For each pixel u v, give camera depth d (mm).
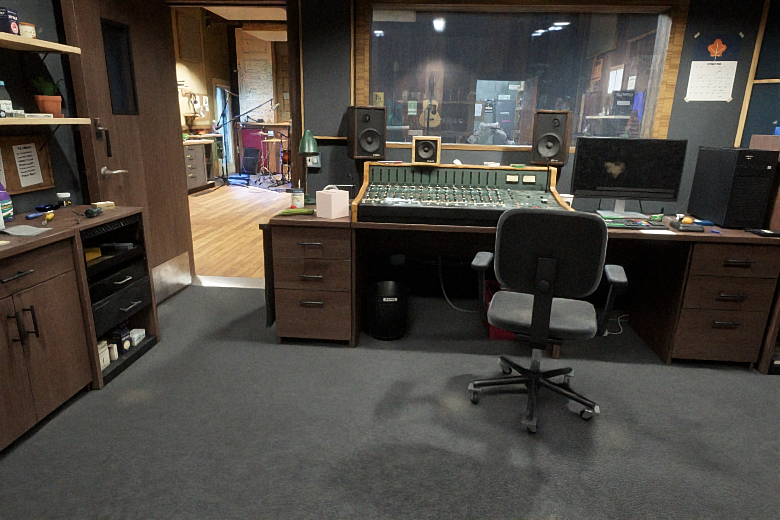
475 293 3714
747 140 3245
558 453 1994
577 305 2255
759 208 2624
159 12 3251
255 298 3609
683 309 2634
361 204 2588
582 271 1884
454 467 1899
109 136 2836
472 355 2811
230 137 11103
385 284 3117
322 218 2688
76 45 2569
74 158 2795
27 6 2429
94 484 1768
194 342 2889
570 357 2816
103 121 2780
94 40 2677
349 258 2698
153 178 3282
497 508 1703
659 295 2871
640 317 3110
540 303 1921
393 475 1849
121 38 2962
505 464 1923
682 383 2560
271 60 10828
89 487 1753
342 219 2674
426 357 2774
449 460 1938
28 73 2452
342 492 1759
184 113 9010
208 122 9992
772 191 2652
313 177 3571
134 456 1917
